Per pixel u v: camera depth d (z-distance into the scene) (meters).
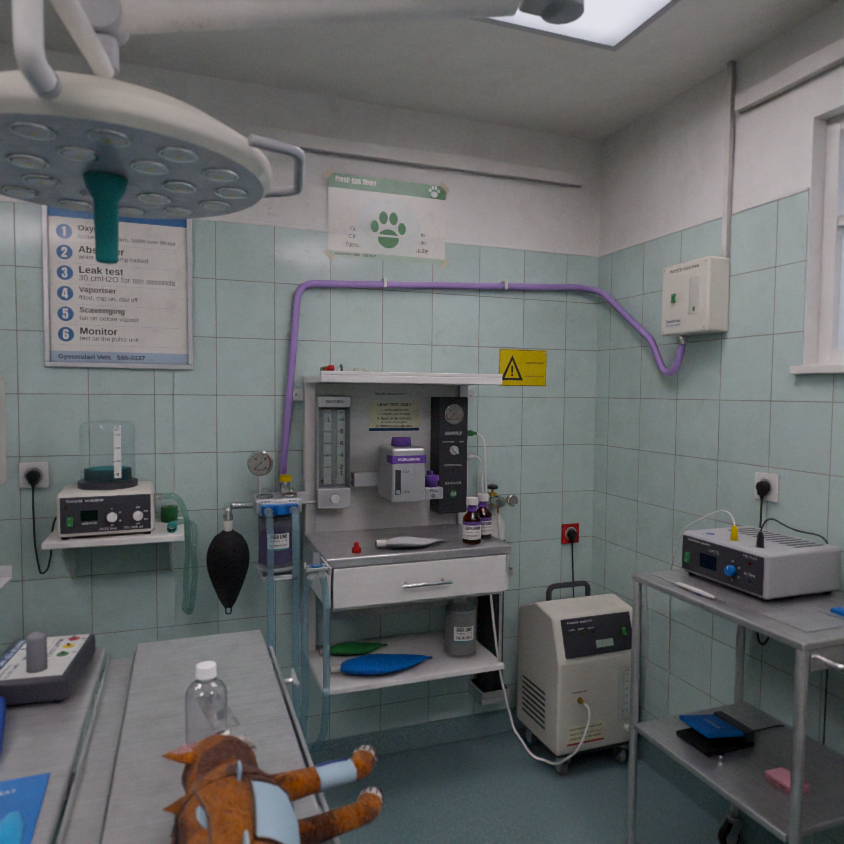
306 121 2.339
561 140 2.695
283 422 2.360
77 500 1.885
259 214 2.299
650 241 2.470
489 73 2.180
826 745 1.809
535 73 2.177
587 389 2.793
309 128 2.343
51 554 2.054
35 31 0.660
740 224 2.072
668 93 2.313
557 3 1.047
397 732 2.566
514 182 2.632
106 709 1.202
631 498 2.588
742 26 1.888
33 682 1.141
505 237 2.630
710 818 2.190
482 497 2.308
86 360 2.128
